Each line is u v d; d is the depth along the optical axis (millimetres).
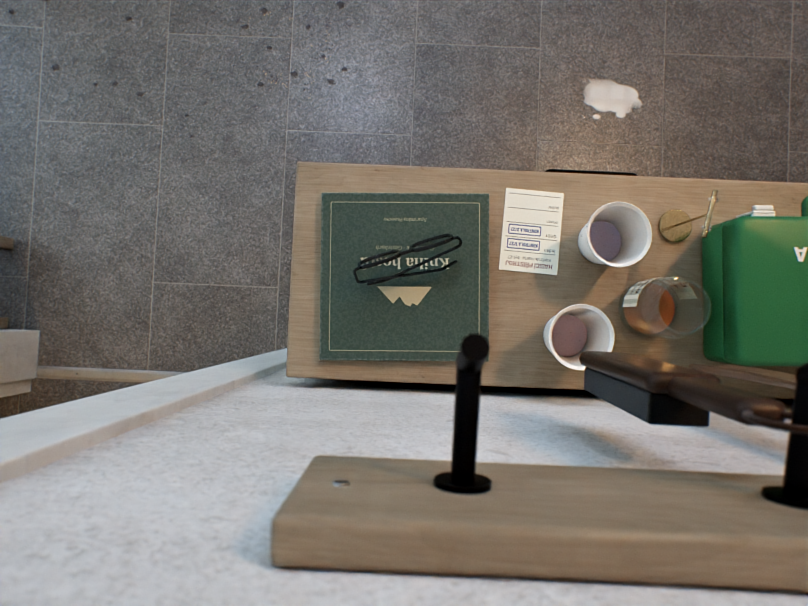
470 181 748
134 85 1748
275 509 281
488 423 544
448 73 1748
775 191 746
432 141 1740
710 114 1742
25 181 1738
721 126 1741
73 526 249
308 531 214
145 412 468
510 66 1749
